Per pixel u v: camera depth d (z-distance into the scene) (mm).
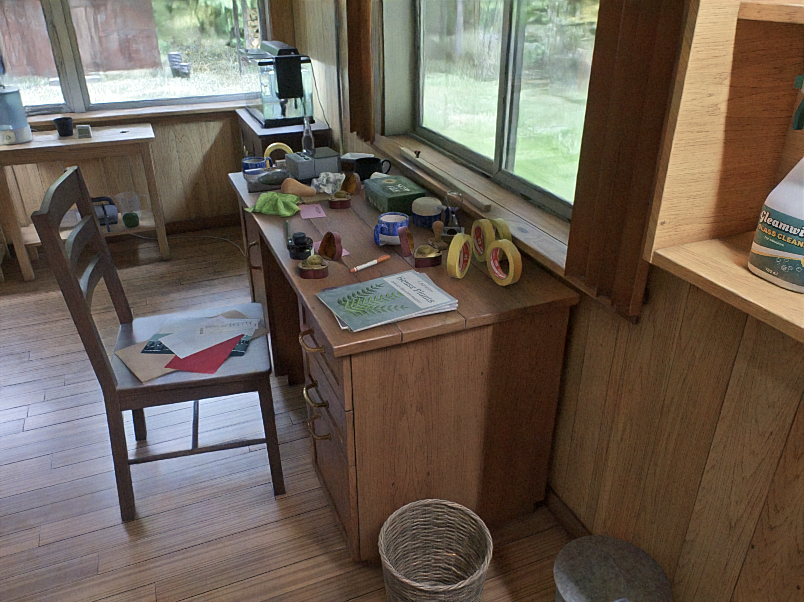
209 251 3648
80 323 1575
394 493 1614
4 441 2194
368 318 1407
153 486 2002
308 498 1956
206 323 1984
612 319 1493
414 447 1572
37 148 3050
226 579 1698
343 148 3198
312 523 1869
